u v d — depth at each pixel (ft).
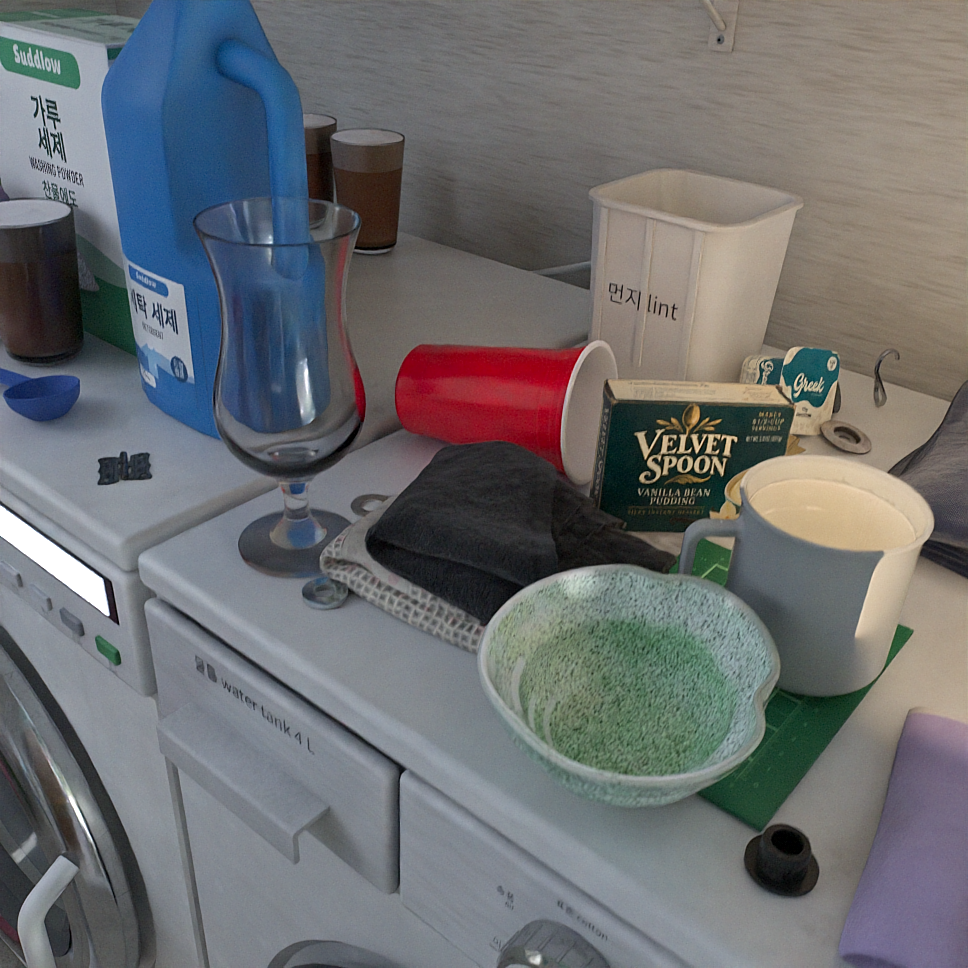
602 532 1.893
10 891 3.392
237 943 2.409
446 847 1.577
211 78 2.034
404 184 4.030
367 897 1.876
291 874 2.059
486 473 1.903
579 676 1.576
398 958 1.888
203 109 2.044
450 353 2.240
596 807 1.446
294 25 4.095
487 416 2.154
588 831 1.409
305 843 1.962
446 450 2.064
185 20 1.962
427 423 2.254
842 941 1.251
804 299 3.127
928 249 2.836
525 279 3.352
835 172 2.922
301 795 1.798
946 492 1.917
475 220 3.862
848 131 2.857
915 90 2.706
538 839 1.422
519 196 3.685
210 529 2.011
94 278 2.679
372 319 2.994
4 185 2.809
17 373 2.463
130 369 2.629
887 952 1.203
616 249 2.446
